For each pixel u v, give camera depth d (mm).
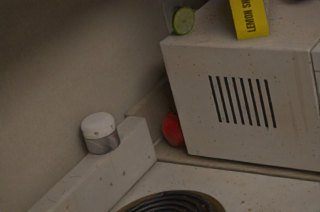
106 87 1662
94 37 1620
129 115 1703
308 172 1559
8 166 1454
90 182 1536
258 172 1604
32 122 1495
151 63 1782
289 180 1550
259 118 1537
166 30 1819
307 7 1558
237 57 1492
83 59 1598
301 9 1556
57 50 1536
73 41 1571
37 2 1484
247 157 1602
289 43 1442
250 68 1489
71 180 1518
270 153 1566
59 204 1470
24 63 1468
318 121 1469
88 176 1531
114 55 1676
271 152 1564
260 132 1553
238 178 1594
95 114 1584
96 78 1634
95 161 1558
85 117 1615
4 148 1443
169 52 1571
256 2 1460
